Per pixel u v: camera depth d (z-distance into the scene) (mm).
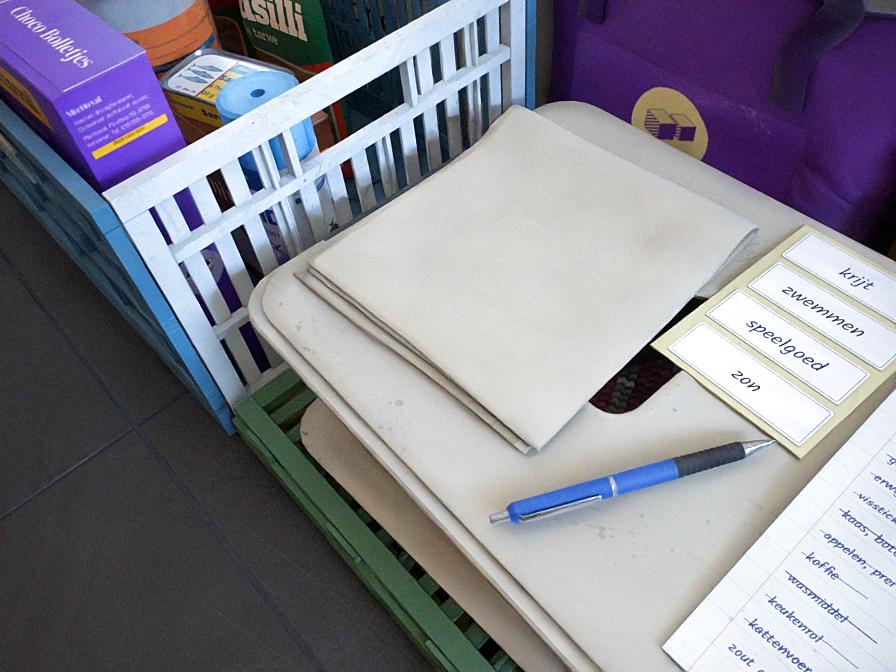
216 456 561
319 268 438
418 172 560
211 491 542
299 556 504
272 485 541
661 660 295
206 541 518
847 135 439
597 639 301
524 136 492
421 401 383
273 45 671
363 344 410
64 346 645
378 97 768
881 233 531
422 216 458
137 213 404
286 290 440
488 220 454
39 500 551
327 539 501
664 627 303
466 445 364
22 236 743
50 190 486
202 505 536
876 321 385
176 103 578
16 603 502
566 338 390
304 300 436
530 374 375
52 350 643
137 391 607
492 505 343
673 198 441
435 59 654
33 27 426
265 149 442
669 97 517
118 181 428
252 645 470
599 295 407
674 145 539
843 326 385
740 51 459
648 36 506
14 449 582
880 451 338
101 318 662
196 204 436
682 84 503
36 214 711
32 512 545
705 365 378
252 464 553
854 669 284
